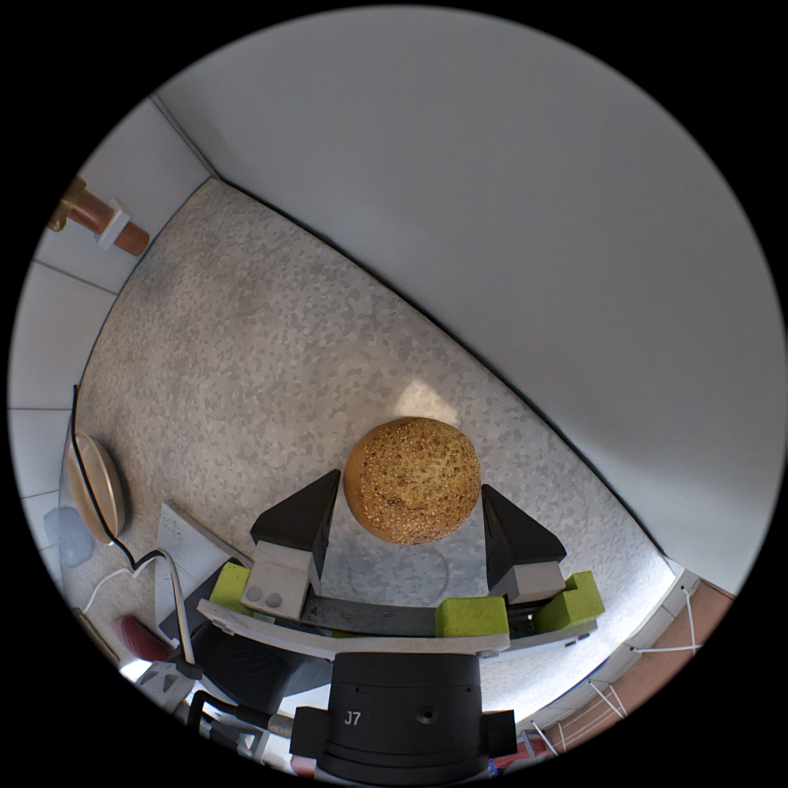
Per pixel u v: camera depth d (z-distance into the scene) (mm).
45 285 76
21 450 87
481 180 55
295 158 93
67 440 163
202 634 111
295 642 66
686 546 111
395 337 166
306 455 163
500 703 154
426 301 159
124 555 160
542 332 97
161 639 156
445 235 89
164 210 155
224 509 162
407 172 69
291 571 88
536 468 163
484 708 154
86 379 166
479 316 127
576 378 103
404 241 112
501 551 110
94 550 159
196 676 72
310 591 90
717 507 60
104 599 156
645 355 59
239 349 166
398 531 130
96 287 135
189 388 165
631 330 58
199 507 162
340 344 165
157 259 169
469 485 133
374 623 78
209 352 166
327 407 164
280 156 97
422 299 160
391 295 167
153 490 162
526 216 56
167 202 152
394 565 161
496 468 163
